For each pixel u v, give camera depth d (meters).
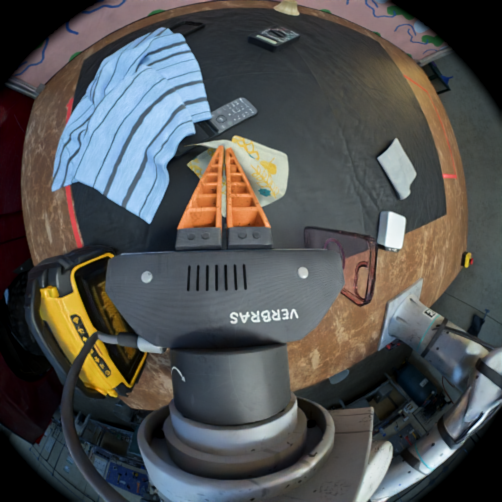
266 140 0.226
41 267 0.112
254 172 0.179
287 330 0.069
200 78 0.176
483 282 0.597
